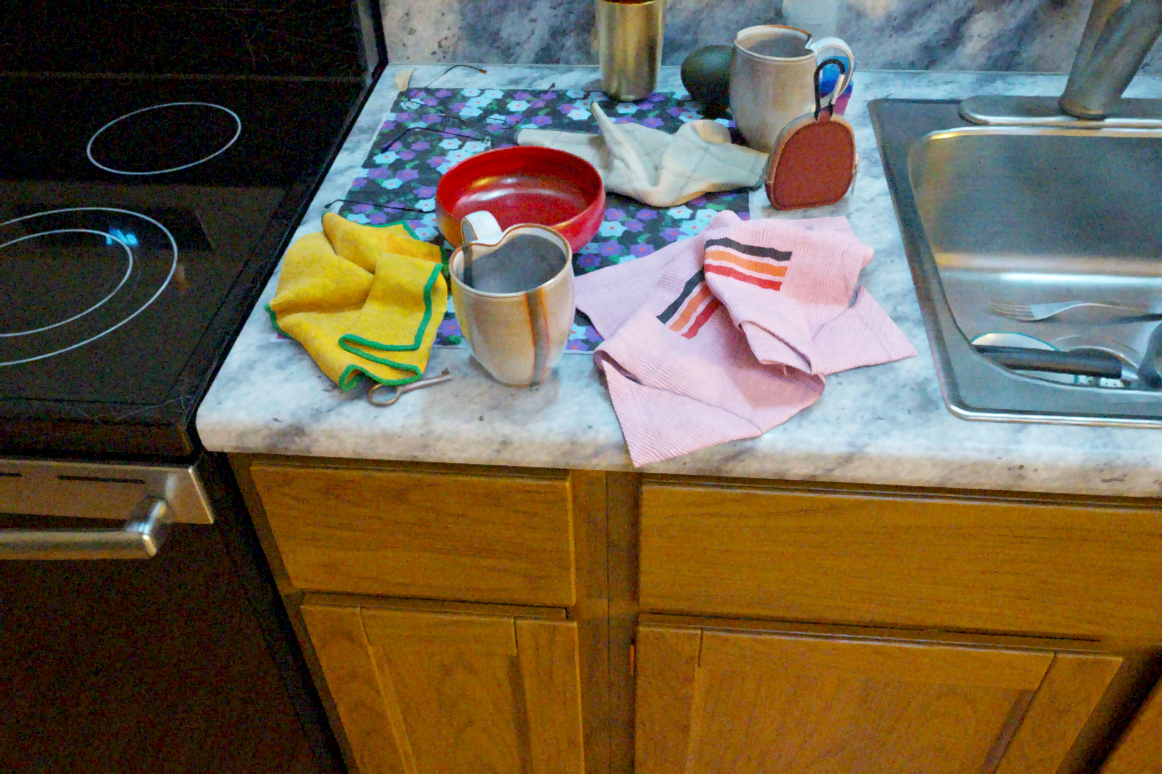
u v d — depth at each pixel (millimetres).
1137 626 803
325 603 897
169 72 1135
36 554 750
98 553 748
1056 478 695
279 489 783
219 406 744
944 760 981
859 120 1053
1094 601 787
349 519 801
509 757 1058
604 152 996
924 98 1079
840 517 748
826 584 803
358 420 731
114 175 994
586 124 1060
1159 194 1054
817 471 712
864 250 812
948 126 1033
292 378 767
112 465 755
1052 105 1044
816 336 779
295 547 832
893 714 933
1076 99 1018
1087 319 1062
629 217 923
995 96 1062
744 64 943
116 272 868
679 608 843
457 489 764
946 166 1049
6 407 736
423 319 800
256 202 949
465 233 753
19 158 1025
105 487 771
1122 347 1024
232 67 1138
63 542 744
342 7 1079
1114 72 955
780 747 993
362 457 750
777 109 954
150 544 749
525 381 740
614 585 862
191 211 940
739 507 751
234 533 831
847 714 941
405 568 838
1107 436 699
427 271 818
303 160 1007
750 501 745
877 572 787
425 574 841
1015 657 845
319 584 865
